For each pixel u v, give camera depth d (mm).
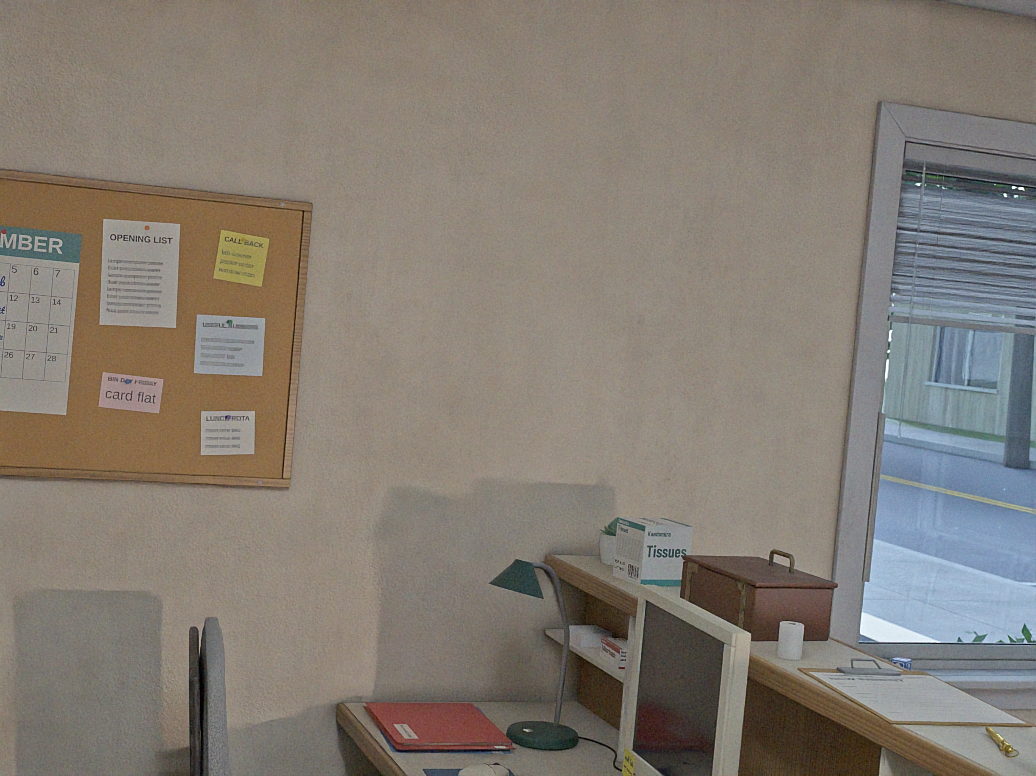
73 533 3104
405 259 3297
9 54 2994
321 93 3209
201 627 3206
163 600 3175
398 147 3273
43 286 3033
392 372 3306
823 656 2606
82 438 3081
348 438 3284
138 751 3181
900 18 3669
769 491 3644
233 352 3170
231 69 3142
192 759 2584
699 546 3591
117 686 3156
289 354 3212
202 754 2605
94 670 3138
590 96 3414
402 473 3331
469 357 3363
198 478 3161
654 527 3143
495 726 3170
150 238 3096
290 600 3267
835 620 3713
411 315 3311
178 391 3139
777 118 3577
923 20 3692
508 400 3402
